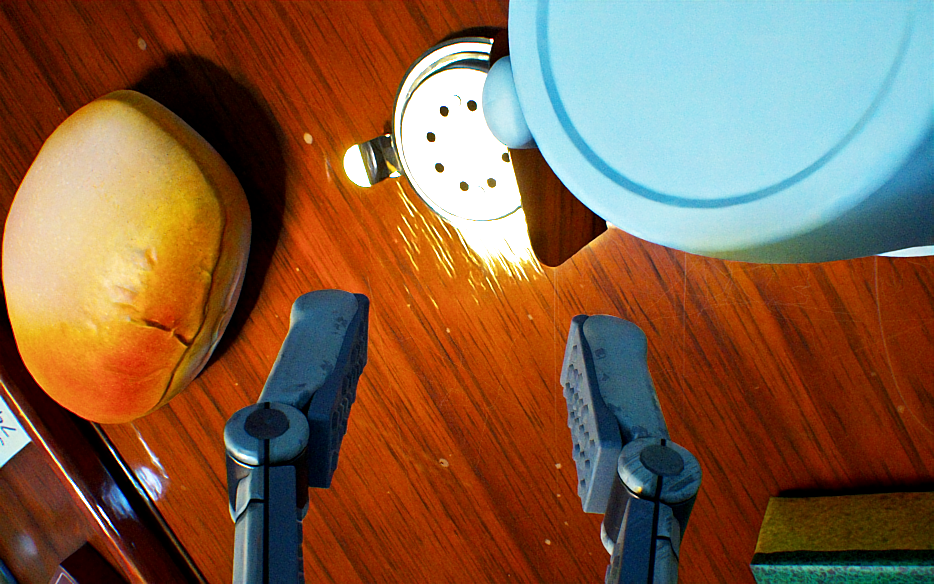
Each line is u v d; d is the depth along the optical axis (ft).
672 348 0.820
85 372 1.010
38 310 0.981
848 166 0.294
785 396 0.785
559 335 0.876
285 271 1.027
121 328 0.947
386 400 1.037
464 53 0.766
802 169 0.308
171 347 0.982
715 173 0.329
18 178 1.203
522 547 1.031
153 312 0.936
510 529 1.028
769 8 0.305
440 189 0.823
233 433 0.393
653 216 0.345
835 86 0.295
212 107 0.972
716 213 0.328
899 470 0.762
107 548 1.391
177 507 1.368
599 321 0.500
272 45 0.896
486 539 1.055
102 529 1.369
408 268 0.934
